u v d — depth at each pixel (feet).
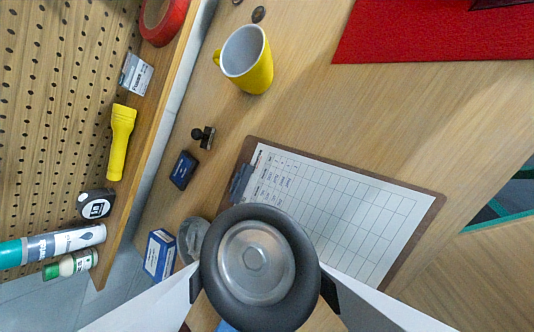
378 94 0.853
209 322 1.398
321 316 0.957
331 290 0.211
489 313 0.988
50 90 0.941
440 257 1.098
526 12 0.623
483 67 0.677
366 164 0.870
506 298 0.958
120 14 1.007
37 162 1.046
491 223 1.044
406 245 0.773
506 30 0.645
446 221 0.717
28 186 1.069
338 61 0.944
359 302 0.165
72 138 1.121
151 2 1.007
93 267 1.478
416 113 0.777
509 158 0.637
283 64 1.128
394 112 0.818
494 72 0.662
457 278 1.057
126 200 1.198
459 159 0.703
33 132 0.970
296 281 0.237
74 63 0.961
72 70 0.969
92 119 1.154
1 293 1.311
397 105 0.813
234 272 0.282
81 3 0.876
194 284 0.255
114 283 2.301
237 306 0.240
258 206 0.297
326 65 0.987
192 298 0.245
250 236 0.302
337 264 0.914
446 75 0.731
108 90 1.143
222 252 0.293
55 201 1.224
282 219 0.275
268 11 1.201
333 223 0.930
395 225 0.794
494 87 0.661
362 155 0.880
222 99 1.402
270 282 0.261
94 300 2.161
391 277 0.797
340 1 0.959
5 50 0.775
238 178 1.240
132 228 2.052
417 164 0.769
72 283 1.773
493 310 0.980
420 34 0.772
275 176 1.119
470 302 1.026
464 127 0.699
